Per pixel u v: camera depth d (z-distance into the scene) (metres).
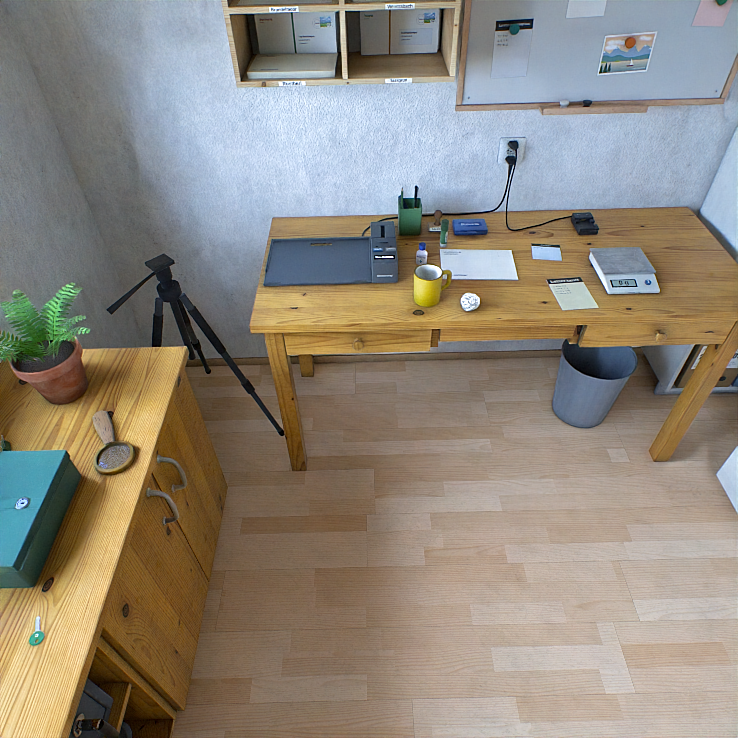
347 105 1.703
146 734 1.399
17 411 1.315
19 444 1.244
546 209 1.966
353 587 1.748
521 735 1.457
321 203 1.935
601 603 1.697
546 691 1.529
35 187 1.616
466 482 2.017
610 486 1.993
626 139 1.793
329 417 2.252
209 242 2.038
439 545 1.844
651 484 1.996
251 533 1.889
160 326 1.800
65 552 1.055
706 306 1.545
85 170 1.835
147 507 1.245
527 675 1.558
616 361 2.139
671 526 1.876
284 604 1.714
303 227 1.892
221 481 1.858
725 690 1.522
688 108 1.727
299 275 1.670
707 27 1.559
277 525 1.908
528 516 1.914
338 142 1.784
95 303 1.953
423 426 2.208
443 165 1.844
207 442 1.711
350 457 2.107
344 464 2.085
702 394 1.796
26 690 0.887
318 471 2.064
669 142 1.802
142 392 1.351
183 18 1.531
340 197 1.920
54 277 1.702
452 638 1.633
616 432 2.168
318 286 1.648
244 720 1.493
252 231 2.008
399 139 1.780
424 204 1.944
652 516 1.905
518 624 1.658
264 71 1.429
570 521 1.897
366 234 1.851
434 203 1.942
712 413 2.227
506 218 1.864
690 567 1.773
